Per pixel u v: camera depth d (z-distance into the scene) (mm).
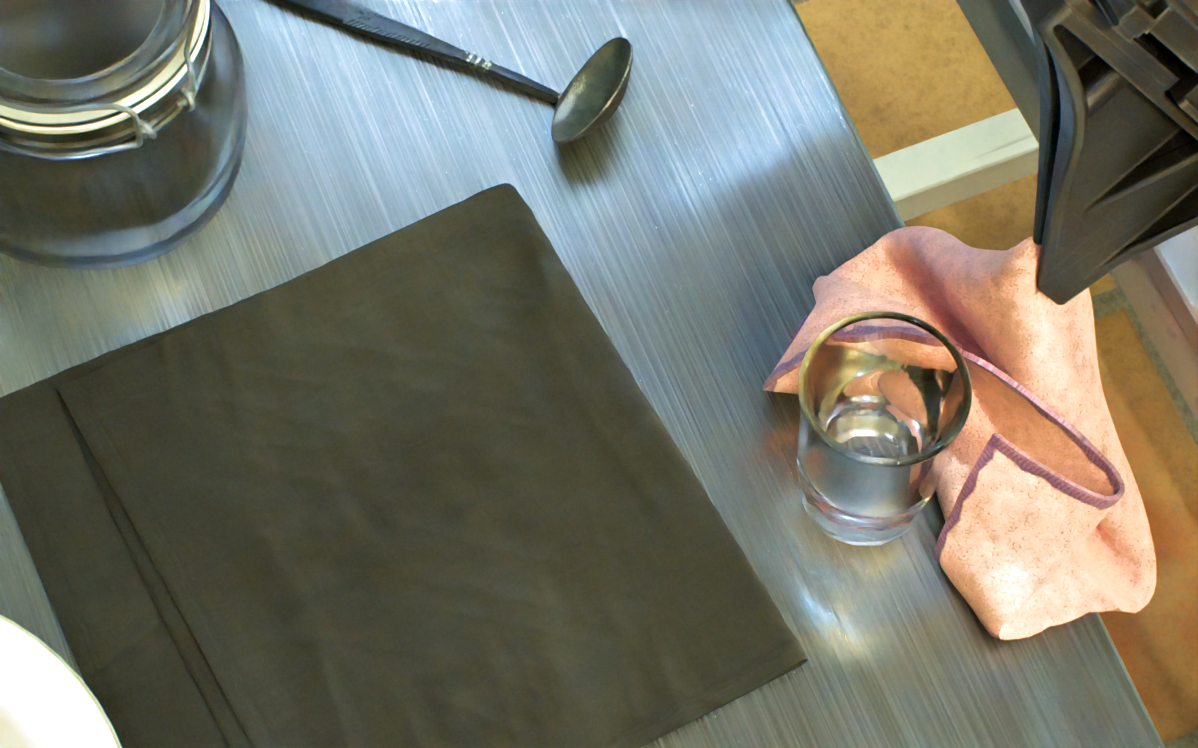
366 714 1020
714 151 1128
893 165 1945
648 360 1088
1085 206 982
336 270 1091
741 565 1042
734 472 1069
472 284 1095
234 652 1029
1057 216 981
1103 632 1045
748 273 1105
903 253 1088
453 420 1070
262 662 1028
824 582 1051
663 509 1053
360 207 1113
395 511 1054
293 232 1108
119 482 1056
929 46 2235
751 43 1150
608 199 1117
